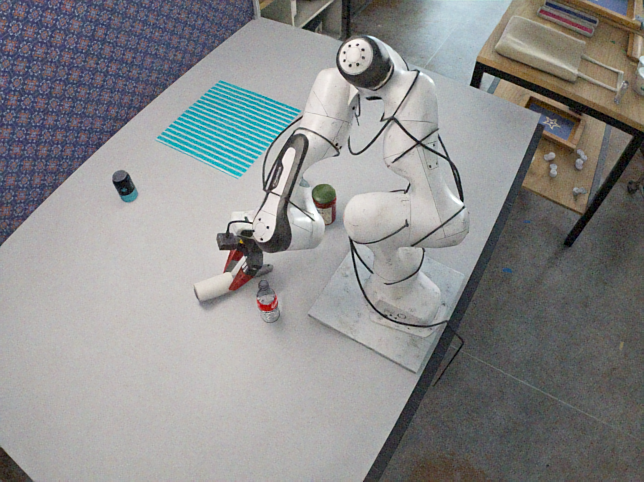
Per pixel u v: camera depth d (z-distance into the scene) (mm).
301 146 965
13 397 1104
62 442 1044
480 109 1648
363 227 917
